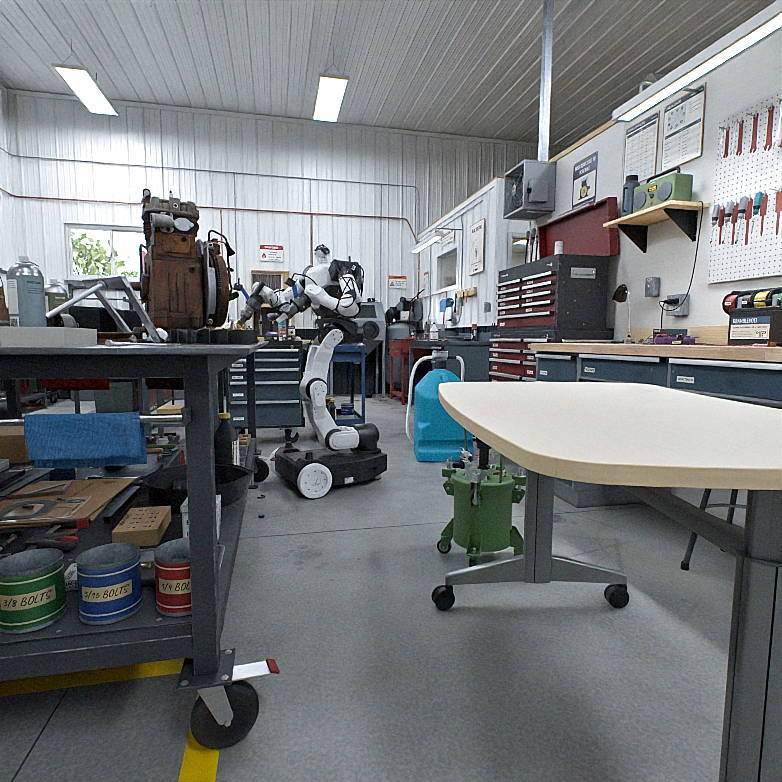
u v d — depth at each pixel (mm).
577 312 3315
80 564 1096
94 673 1387
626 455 643
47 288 1449
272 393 4321
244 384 4262
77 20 5463
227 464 2141
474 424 898
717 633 1598
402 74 6525
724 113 2562
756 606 680
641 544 2293
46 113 7096
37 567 1176
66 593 1239
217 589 1104
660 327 2985
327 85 5994
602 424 879
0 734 1173
